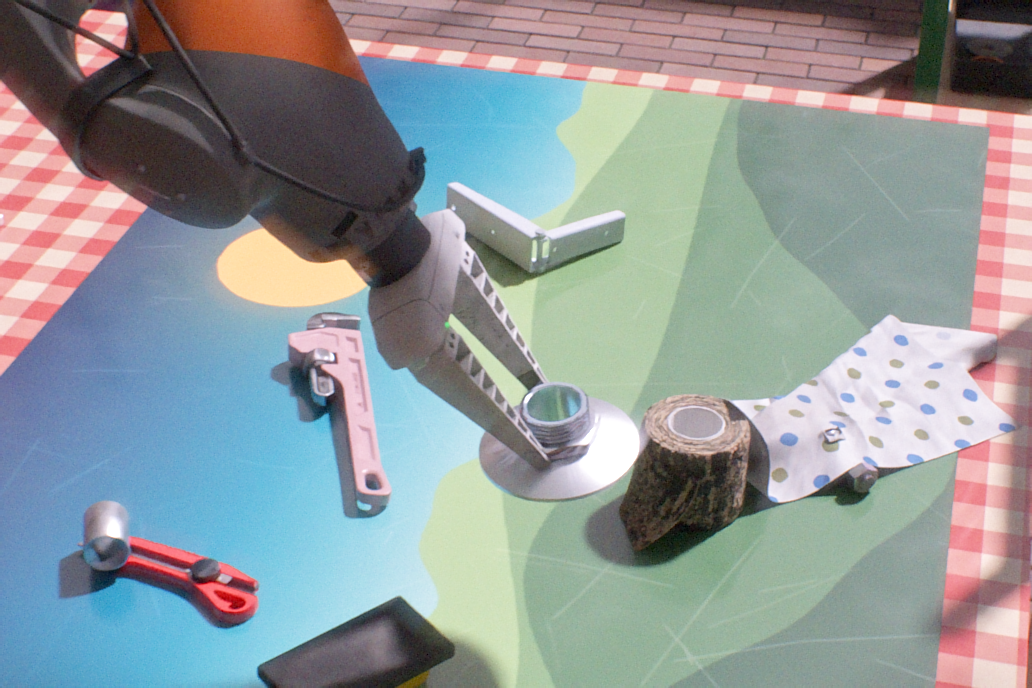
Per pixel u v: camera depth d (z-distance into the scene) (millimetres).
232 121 1062
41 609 1367
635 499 1448
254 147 1072
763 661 1328
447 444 1542
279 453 1530
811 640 1347
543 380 1302
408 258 1180
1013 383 1626
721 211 1877
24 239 1819
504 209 1794
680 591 1390
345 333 1643
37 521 1453
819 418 1539
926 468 1520
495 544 1434
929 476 1512
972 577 1408
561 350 1662
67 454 1526
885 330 1675
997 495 1492
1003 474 1516
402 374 1628
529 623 1359
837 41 4178
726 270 1780
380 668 1260
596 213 1871
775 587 1395
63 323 1692
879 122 2048
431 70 2150
